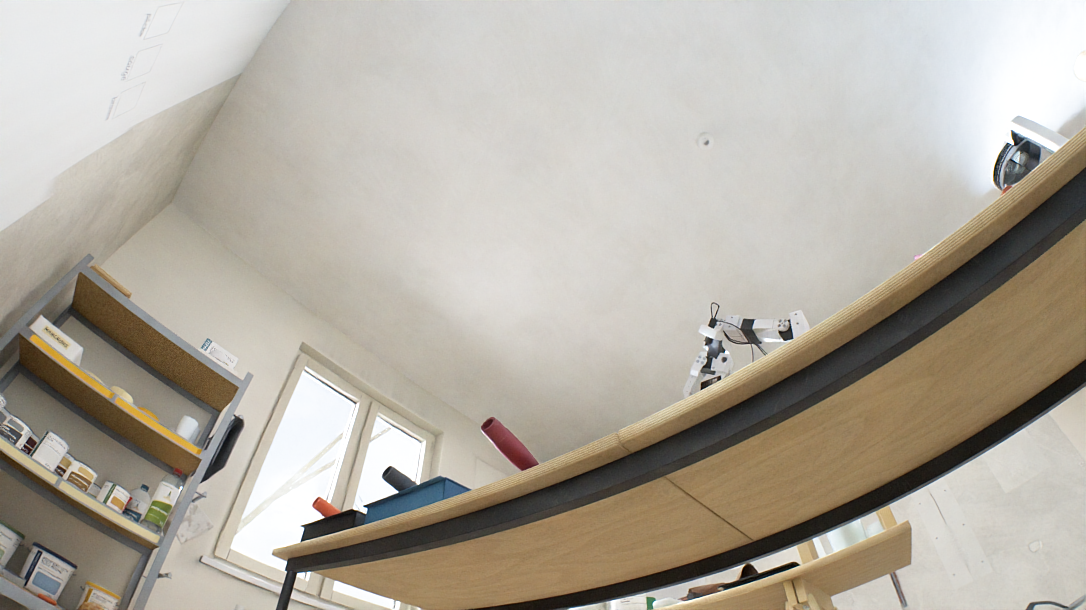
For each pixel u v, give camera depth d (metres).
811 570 0.745
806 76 1.642
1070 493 0.885
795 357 0.358
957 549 1.188
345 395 2.695
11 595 0.698
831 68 1.596
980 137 1.601
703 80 1.735
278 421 2.210
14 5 0.460
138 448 1.508
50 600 0.791
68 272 1.332
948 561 1.191
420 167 2.115
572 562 0.706
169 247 2.177
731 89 1.740
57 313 1.523
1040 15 1.126
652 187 2.075
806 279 2.313
